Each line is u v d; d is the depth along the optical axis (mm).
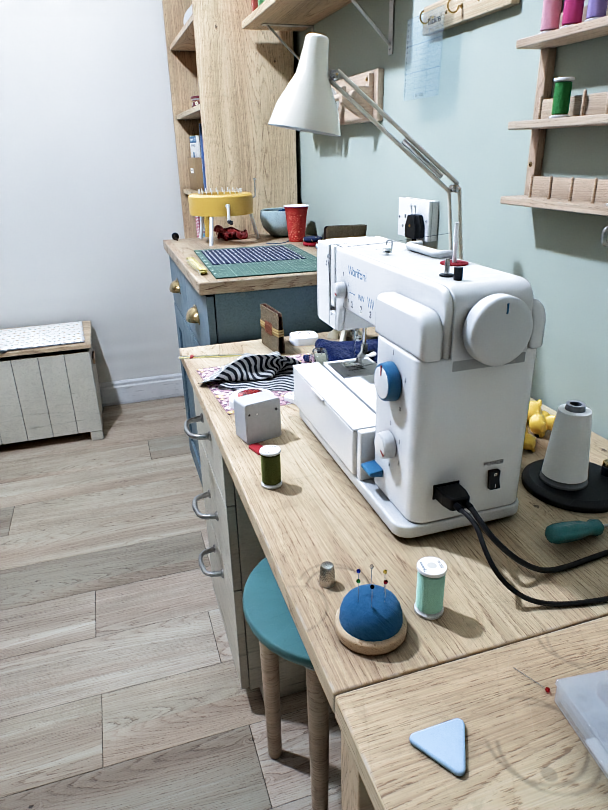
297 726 1302
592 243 903
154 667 1460
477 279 607
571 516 717
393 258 733
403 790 416
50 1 2340
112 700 1374
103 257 2741
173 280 2026
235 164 2045
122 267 2782
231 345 1378
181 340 2101
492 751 441
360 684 499
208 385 1142
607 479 769
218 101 1958
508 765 431
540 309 616
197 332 1607
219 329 1408
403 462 661
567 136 921
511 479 686
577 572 623
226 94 1957
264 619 974
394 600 540
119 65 2488
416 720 466
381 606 528
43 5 2338
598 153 869
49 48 2394
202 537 1950
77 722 1323
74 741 1280
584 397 964
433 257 734
